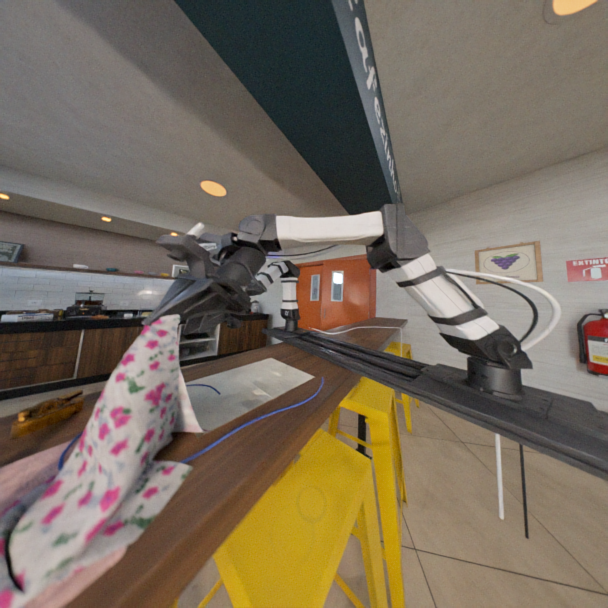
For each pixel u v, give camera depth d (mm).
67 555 95
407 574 574
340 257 2457
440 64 741
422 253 257
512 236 1351
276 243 319
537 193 1277
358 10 538
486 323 262
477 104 884
